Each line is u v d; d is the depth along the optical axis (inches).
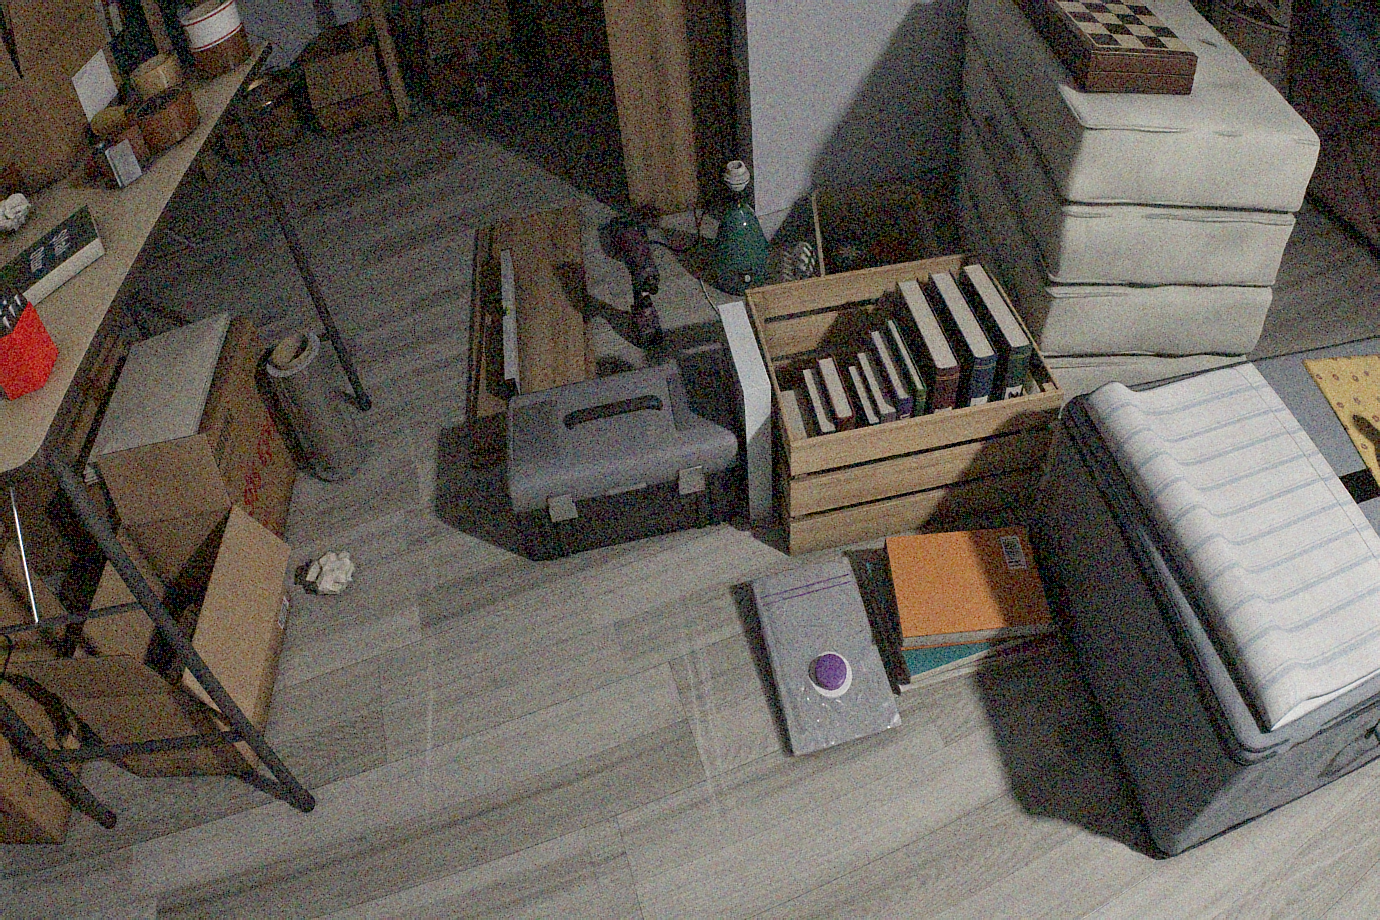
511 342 66.60
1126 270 49.80
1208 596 34.21
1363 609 32.89
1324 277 67.15
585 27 102.78
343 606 55.95
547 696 50.04
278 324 79.10
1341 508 36.76
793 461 48.66
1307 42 67.44
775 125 69.48
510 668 51.54
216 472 48.74
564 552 55.86
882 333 53.00
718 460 52.70
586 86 104.82
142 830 45.97
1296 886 36.05
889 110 71.95
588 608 53.79
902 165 76.25
